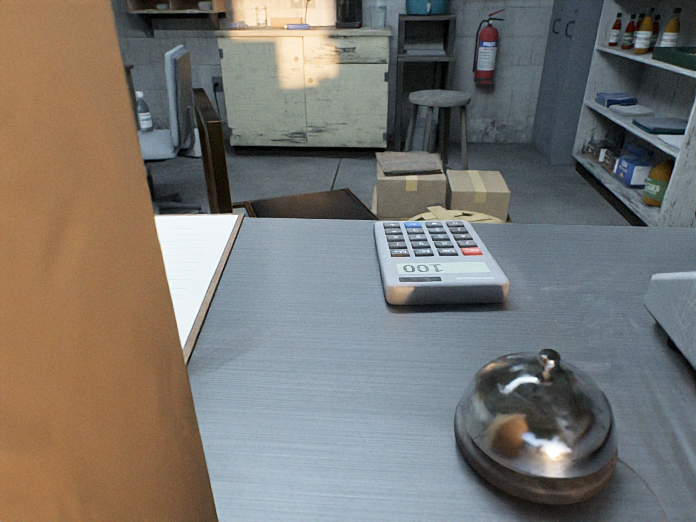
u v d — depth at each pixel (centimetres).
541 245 50.2
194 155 390.3
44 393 9.9
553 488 24.2
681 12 284.2
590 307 40.4
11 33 8.9
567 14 341.9
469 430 26.4
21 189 9.2
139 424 14.1
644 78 323.3
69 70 10.6
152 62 415.6
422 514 24.6
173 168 370.7
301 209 180.5
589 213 291.5
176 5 379.1
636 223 270.7
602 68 327.6
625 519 24.3
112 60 12.4
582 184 334.6
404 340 36.8
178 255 47.7
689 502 25.1
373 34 342.3
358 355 35.3
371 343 36.5
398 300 40.3
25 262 9.3
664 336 37.0
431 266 42.7
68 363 10.7
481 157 389.5
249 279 44.7
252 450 28.1
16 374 9.1
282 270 46.0
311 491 25.7
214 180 136.4
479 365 34.3
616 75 328.9
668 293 34.5
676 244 50.1
